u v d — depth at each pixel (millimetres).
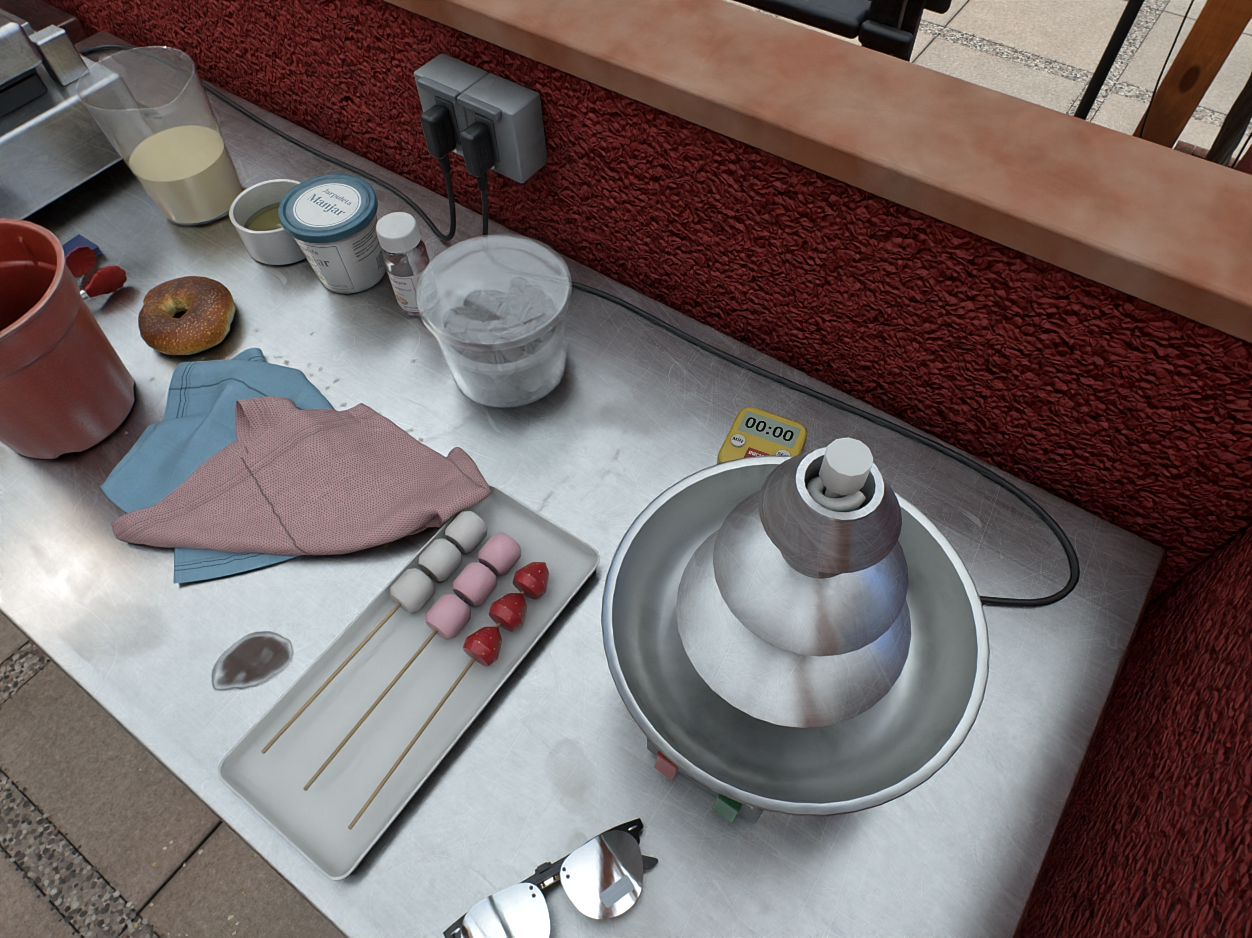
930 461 734
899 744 513
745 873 552
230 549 683
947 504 709
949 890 544
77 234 923
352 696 622
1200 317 532
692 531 598
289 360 813
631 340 821
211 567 684
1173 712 578
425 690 623
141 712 620
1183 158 587
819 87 643
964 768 587
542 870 530
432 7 748
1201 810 466
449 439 756
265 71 1010
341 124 993
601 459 741
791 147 626
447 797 582
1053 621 648
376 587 674
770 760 514
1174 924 428
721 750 516
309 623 657
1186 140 2370
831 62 662
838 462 371
